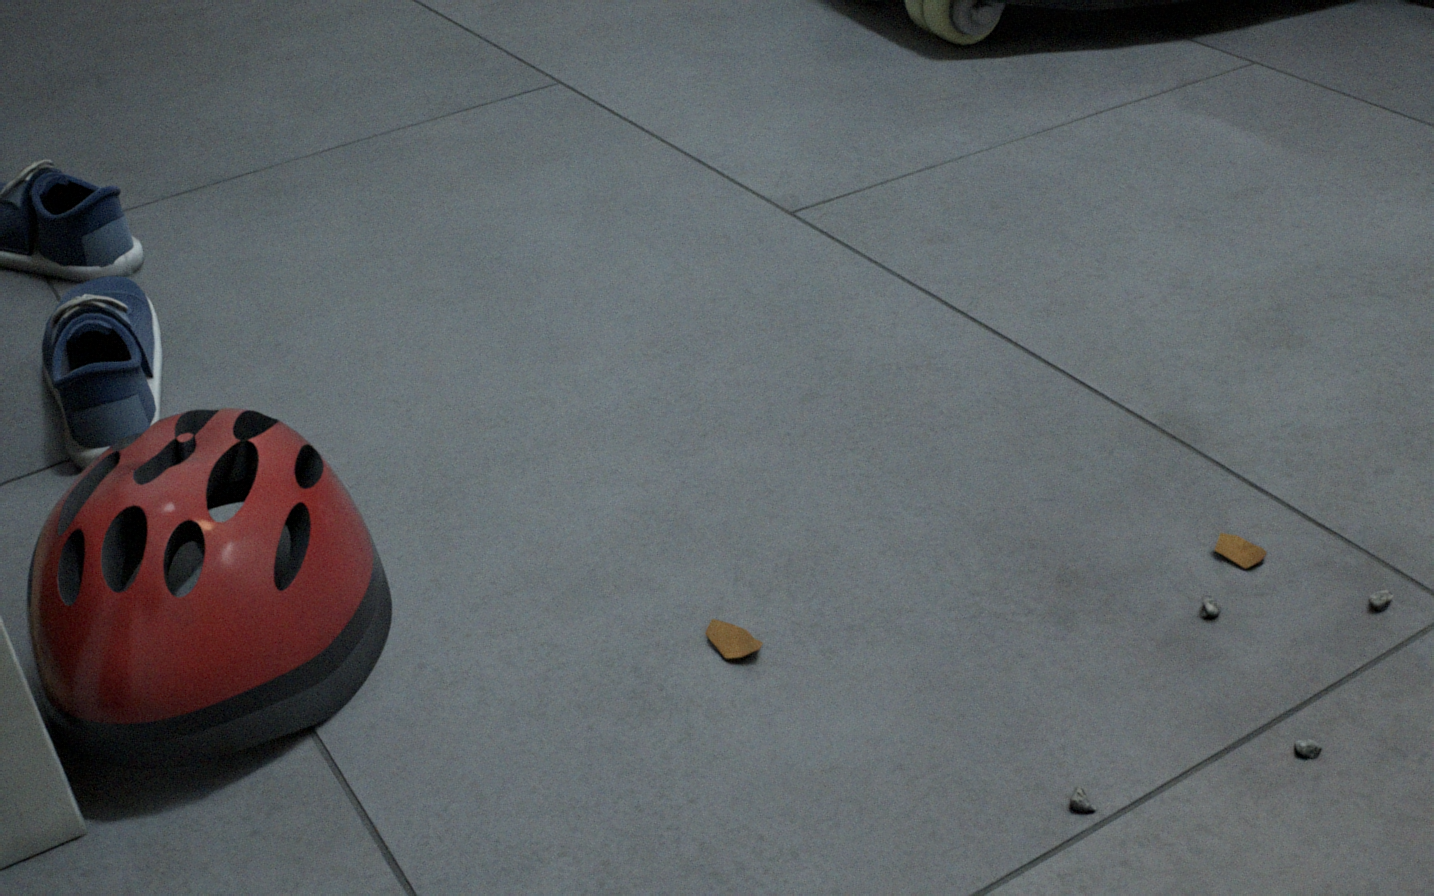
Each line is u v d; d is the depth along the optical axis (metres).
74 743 0.756
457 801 0.744
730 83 1.499
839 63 1.523
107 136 1.527
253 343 1.140
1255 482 0.907
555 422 1.018
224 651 0.735
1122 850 0.688
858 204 1.254
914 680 0.791
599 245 1.228
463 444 1.004
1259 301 1.081
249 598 0.748
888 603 0.842
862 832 0.709
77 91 1.651
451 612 0.863
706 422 1.004
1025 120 1.373
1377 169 1.245
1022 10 1.618
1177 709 0.758
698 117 1.433
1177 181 1.250
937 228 1.209
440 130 1.458
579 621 0.849
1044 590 0.841
